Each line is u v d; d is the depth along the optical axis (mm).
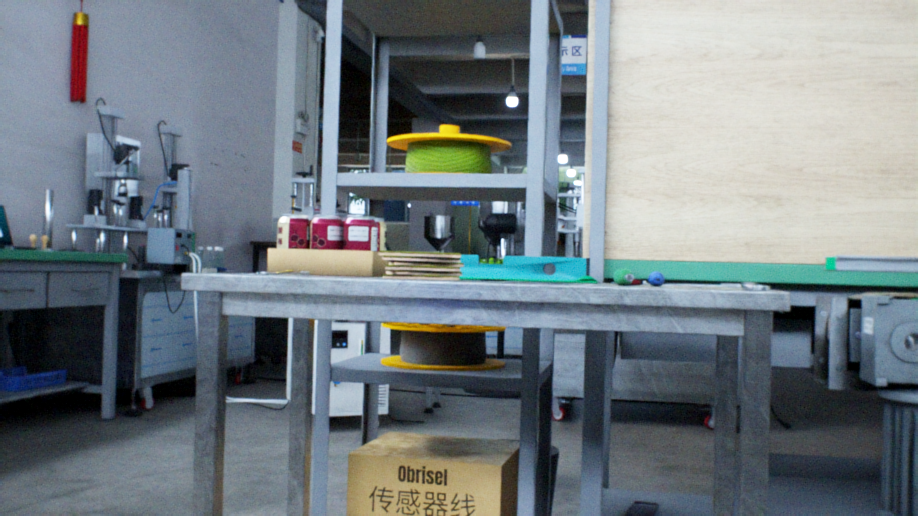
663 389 4523
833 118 1800
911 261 1446
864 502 1951
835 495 1962
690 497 2382
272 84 7781
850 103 1794
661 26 1867
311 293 1420
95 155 5072
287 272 1601
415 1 2080
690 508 2269
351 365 2078
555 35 2324
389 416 4505
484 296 1367
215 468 1472
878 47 1786
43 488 2972
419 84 12228
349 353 4185
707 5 1850
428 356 2065
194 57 6399
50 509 2725
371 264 1725
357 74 12381
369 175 2001
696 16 1854
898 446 1310
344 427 4290
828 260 1544
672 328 1344
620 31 1883
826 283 1795
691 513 2221
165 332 4701
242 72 7184
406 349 2106
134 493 2947
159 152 5963
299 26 7907
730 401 1721
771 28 1826
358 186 2017
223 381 1493
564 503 2986
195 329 5025
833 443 4221
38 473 3178
